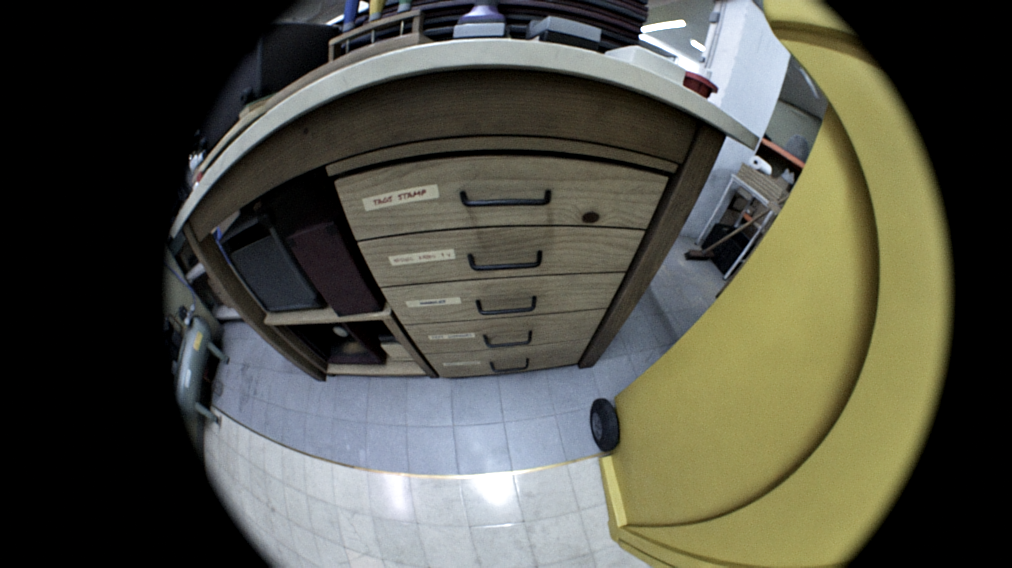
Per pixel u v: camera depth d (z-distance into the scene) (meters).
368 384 0.714
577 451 0.728
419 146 0.219
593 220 0.386
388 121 0.176
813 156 0.114
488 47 0.123
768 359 0.210
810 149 1.445
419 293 0.422
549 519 0.541
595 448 0.742
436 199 0.287
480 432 0.720
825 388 0.117
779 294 0.200
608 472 0.619
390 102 0.158
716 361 0.307
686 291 1.408
